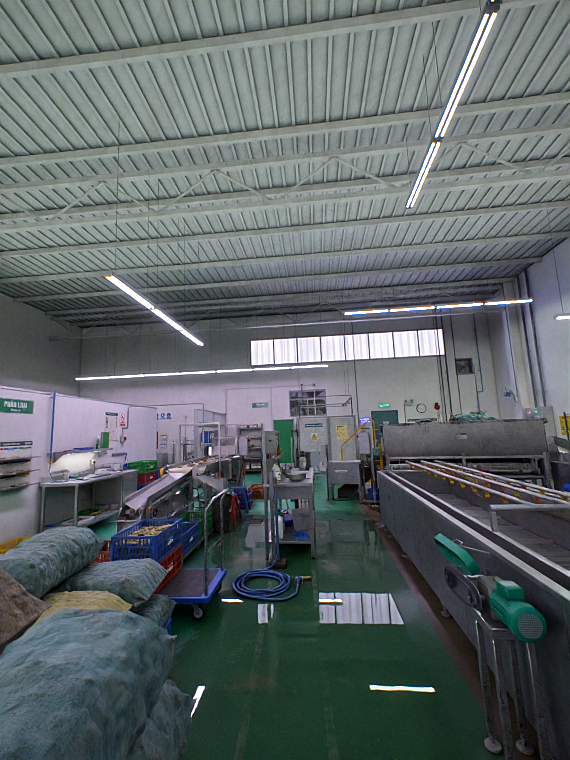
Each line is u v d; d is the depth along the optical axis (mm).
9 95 4736
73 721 560
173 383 13747
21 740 514
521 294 10822
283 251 8947
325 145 5682
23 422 5051
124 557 2941
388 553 4202
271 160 5705
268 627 2717
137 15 3899
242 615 2909
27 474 5049
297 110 5089
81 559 2390
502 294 11413
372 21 3924
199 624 2800
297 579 3489
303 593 3255
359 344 13250
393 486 4371
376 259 9578
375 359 13074
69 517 5876
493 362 12675
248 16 3940
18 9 3823
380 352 13132
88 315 12661
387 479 4686
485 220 8016
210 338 13866
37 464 5264
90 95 4769
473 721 1807
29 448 5105
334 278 10379
